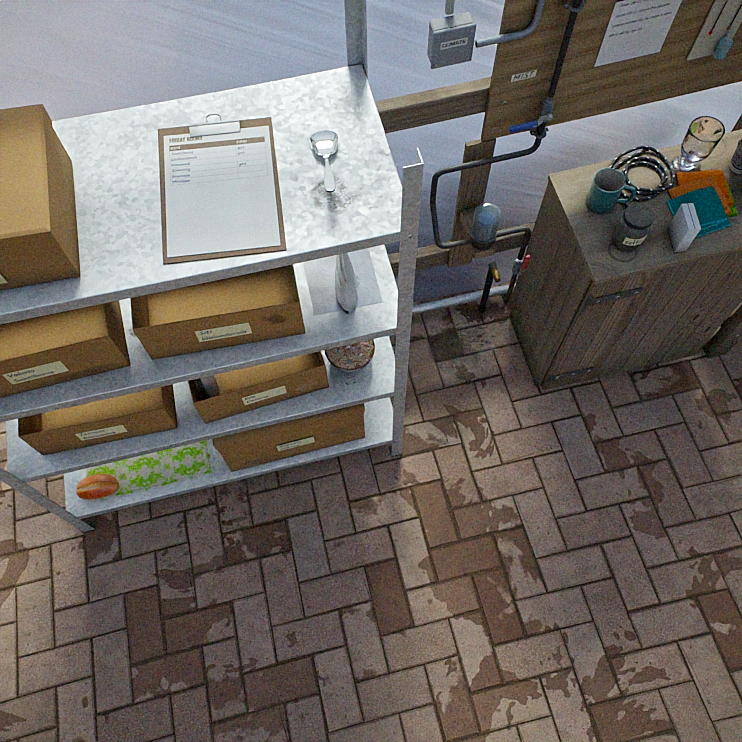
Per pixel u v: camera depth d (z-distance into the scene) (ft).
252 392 6.486
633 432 8.598
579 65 5.840
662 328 7.758
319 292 5.886
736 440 8.533
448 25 5.223
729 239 6.547
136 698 7.525
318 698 7.475
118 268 4.535
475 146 6.362
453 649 7.637
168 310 5.832
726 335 8.481
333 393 6.872
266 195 4.729
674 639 7.649
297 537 8.155
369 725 7.367
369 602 7.847
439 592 7.877
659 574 7.918
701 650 7.602
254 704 7.471
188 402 6.867
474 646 7.646
